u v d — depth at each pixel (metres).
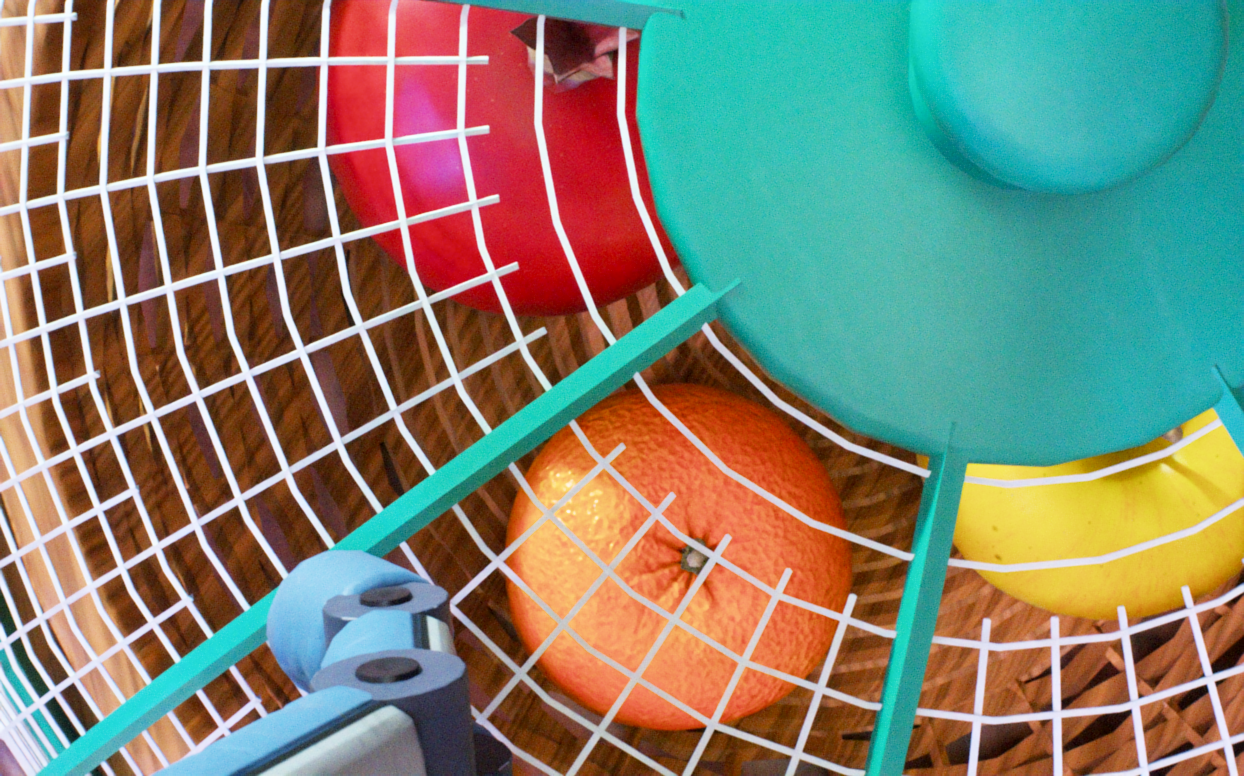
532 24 0.313
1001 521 0.342
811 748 0.393
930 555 0.212
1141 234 0.211
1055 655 0.216
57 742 0.317
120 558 0.237
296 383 0.388
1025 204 0.210
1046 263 0.210
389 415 0.219
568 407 0.213
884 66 0.210
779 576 0.350
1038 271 0.210
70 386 0.236
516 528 0.358
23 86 0.324
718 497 0.350
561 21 0.318
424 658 0.168
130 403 0.352
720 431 0.353
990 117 0.185
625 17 0.213
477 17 0.326
